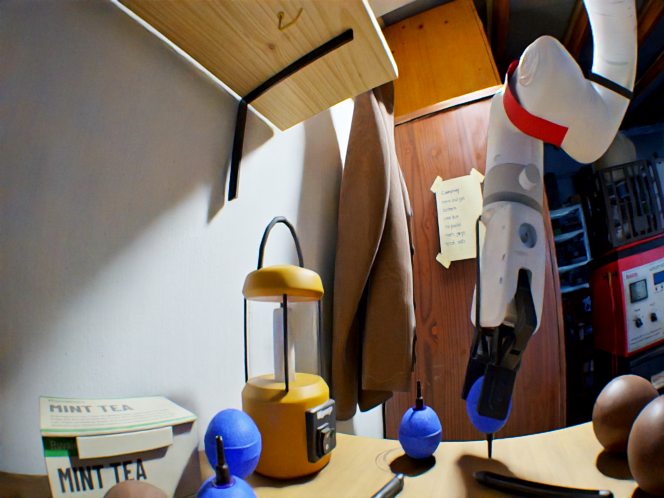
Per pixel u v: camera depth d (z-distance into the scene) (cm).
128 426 11.9
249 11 27.5
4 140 9.0
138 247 24.3
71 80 16.1
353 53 35.6
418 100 119.8
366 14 29.9
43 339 12.4
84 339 16.7
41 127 13.2
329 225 65.9
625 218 82.8
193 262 31.3
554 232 327.2
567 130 21.4
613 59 18.6
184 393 26.7
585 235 299.9
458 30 115.5
